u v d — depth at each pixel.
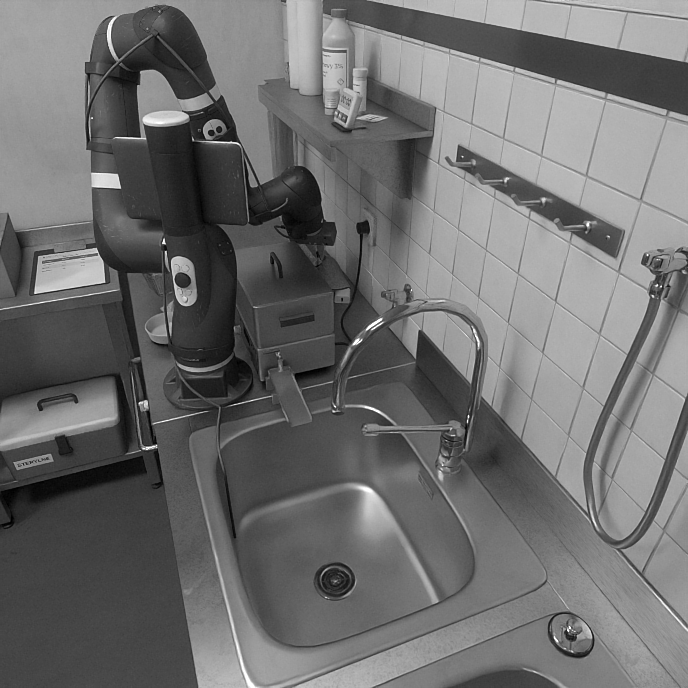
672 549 0.787
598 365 0.850
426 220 1.256
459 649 0.860
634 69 0.690
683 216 0.670
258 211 1.367
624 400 0.815
